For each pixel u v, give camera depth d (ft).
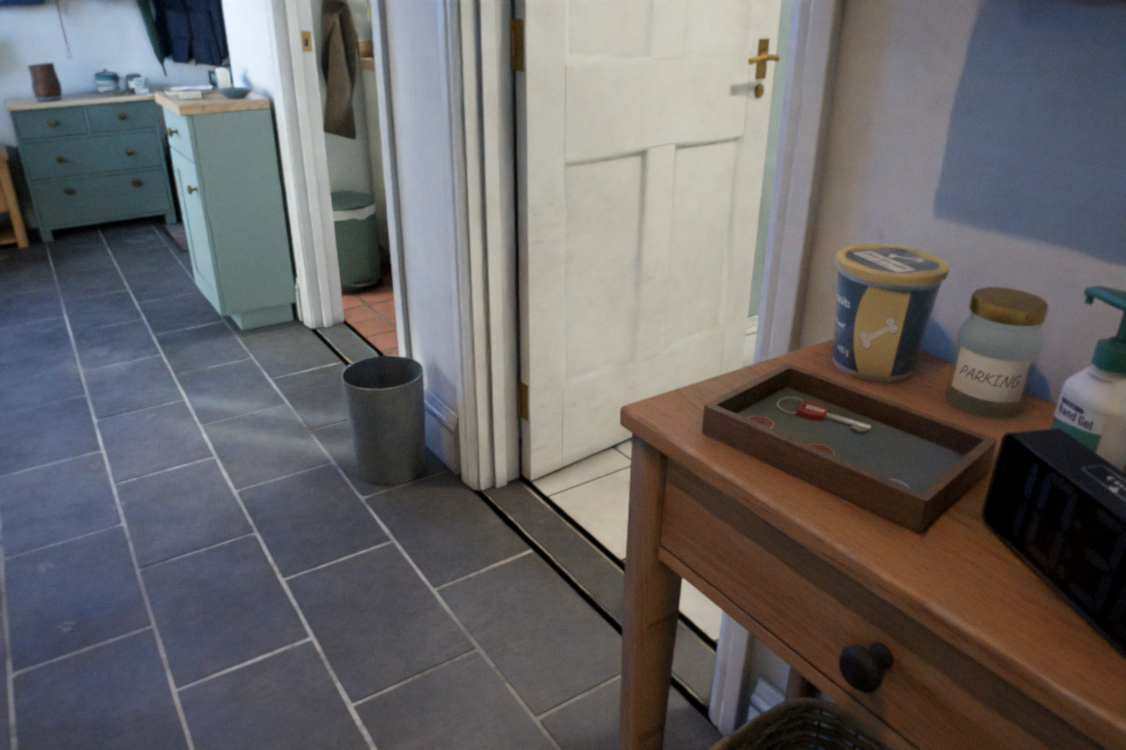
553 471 7.040
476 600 5.553
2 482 6.820
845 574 1.867
